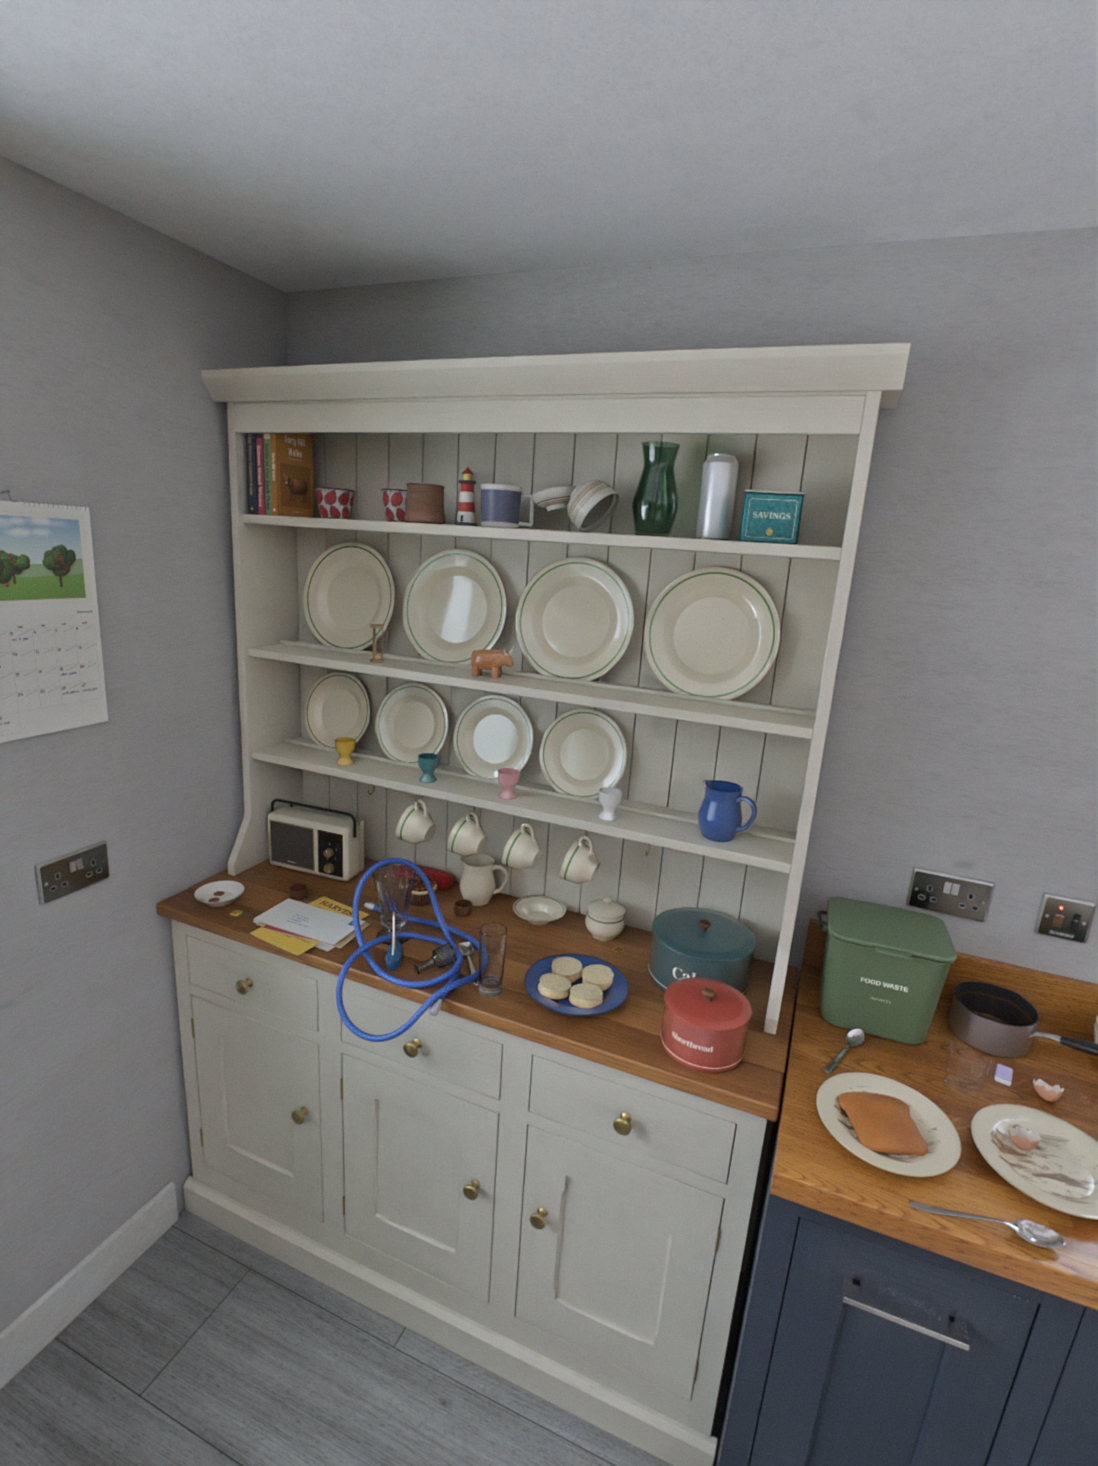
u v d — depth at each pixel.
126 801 1.526
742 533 1.266
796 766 1.447
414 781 1.631
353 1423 1.425
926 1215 0.948
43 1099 1.448
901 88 0.836
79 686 1.382
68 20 0.808
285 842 1.805
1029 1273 0.894
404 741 1.765
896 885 1.455
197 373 1.523
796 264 1.294
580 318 1.460
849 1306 1.040
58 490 1.296
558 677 1.534
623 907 1.618
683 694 1.437
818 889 1.518
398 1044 1.461
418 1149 1.516
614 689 1.490
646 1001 1.392
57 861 1.393
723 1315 1.293
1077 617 1.243
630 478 1.454
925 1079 1.209
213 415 1.577
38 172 1.176
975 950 1.422
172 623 1.564
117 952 1.561
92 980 1.513
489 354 1.549
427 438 1.607
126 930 1.574
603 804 1.466
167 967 1.694
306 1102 1.610
